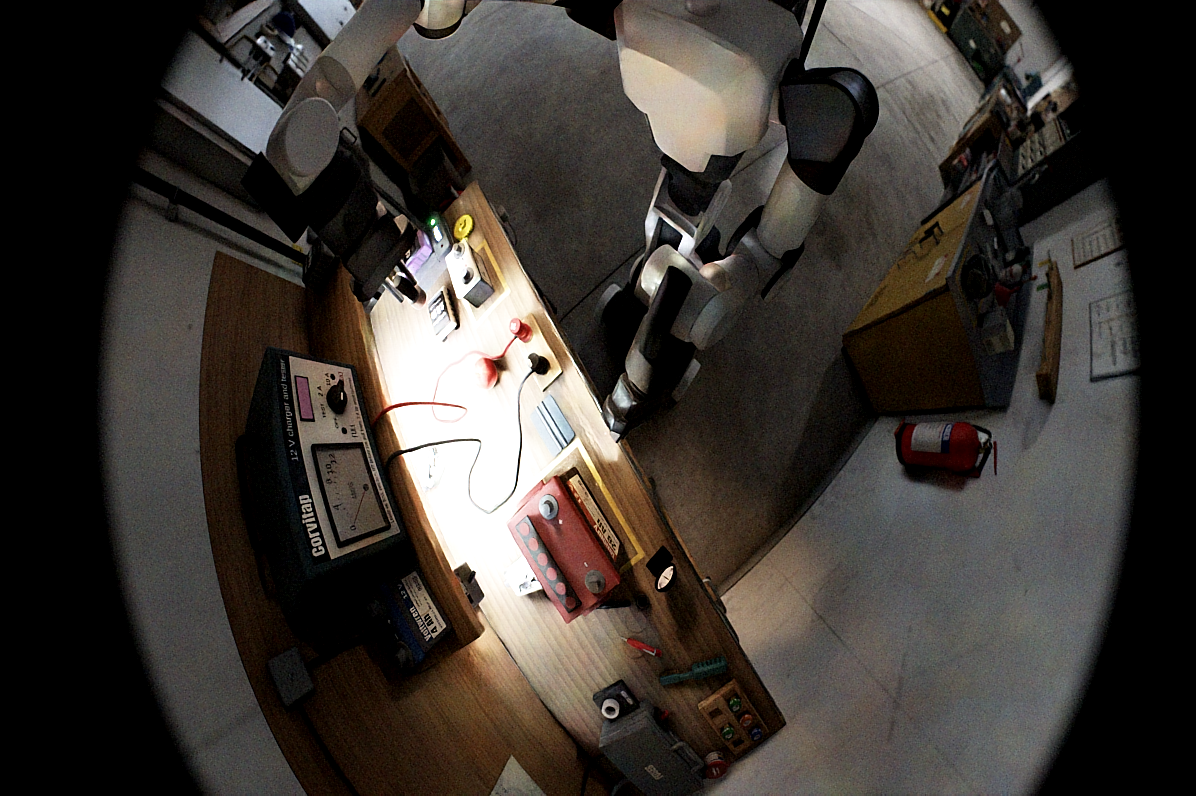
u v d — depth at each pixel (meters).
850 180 1.439
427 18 0.180
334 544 0.225
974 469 0.472
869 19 1.458
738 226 0.469
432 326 0.687
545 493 0.466
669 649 0.575
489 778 0.330
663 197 0.709
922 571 0.496
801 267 1.456
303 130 0.103
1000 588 0.206
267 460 0.187
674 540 0.594
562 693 0.593
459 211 0.702
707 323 0.321
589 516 0.516
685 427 1.482
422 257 0.632
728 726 0.520
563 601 0.447
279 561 0.178
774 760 0.460
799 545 1.153
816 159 0.260
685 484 1.465
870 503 0.923
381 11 0.117
